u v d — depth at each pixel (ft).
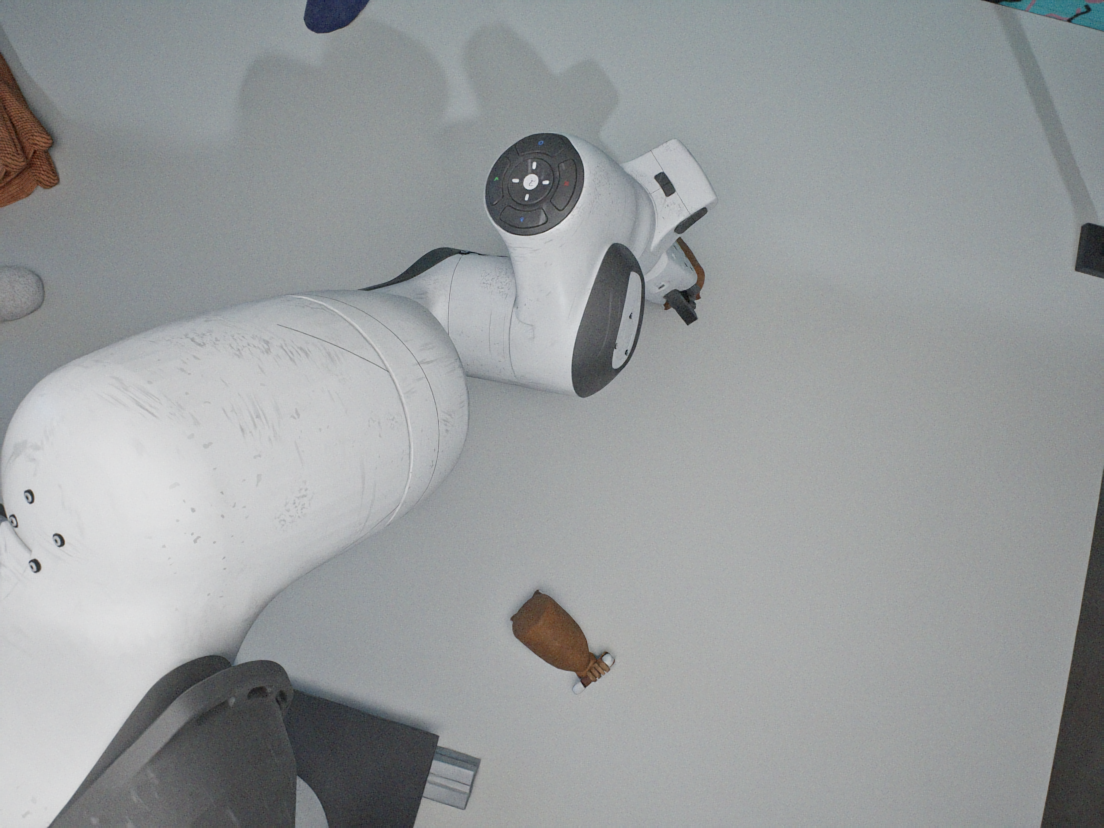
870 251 2.689
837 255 2.690
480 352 1.658
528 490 2.581
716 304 2.673
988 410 2.575
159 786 0.594
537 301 1.535
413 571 2.547
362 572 2.552
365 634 2.516
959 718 2.405
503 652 2.491
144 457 0.640
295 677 2.498
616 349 1.625
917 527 2.515
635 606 2.502
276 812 0.683
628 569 2.524
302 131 2.847
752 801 2.384
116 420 0.643
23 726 0.594
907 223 2.702
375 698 2.478
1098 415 2.559
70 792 0.575
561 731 2.441
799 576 2.501
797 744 2.409
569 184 1.421
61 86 2.921
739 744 2.415
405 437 0.891
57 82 2.925
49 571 0.662
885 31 2.840
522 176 1.464
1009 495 2.523
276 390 0.747
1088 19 2.784
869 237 2.698
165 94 2.897
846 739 2.406
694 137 2.788
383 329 0.923
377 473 0.851
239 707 0.687
